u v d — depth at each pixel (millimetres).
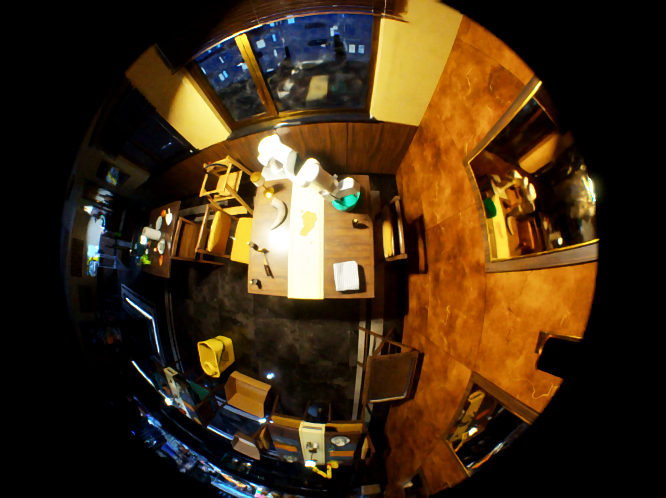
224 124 971
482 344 444
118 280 2170
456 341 654
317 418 1267
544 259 188
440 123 706
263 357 1658
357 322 1667
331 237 1071
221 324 1759
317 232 1082
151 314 1867
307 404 1408
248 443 1290
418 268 1311
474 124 425
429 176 1026
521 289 295
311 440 776
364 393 884
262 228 1118
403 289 1615
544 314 155
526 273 279
